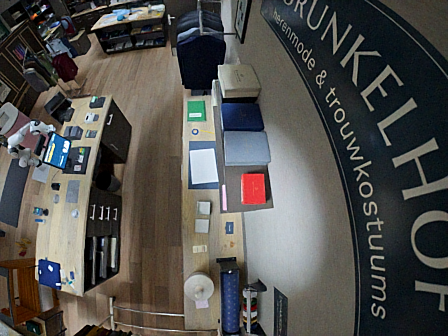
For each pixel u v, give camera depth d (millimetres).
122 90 3325
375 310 148
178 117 2962
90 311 1548
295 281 486
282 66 632
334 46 321
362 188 272
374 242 214
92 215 1515
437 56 89
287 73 600
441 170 103
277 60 668
